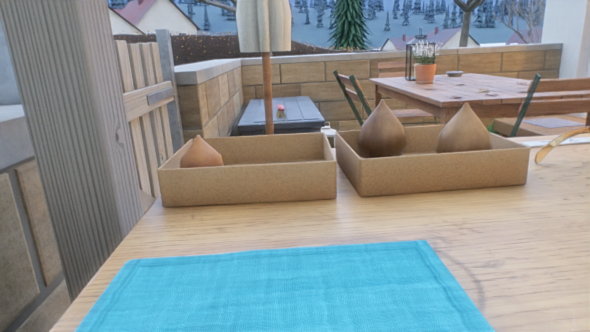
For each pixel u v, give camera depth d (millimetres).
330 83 3368
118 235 408
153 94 1211
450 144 310
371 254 212
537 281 185
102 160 385
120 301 183
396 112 3005
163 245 238
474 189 302
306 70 3327
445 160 294
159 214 285
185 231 255
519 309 166
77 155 382
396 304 170
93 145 380
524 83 2028
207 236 247
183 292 188
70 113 370
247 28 1645
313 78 3350
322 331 156
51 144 378
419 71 2256
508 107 1651
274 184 292
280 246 230
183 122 1538
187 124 1541
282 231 248
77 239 407
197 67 1801
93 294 192
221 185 291
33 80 360
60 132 375
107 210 400
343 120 3469
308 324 160
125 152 429
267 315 167
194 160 301
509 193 291
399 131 346
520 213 257
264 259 212
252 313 169
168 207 297
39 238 487
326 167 289
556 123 2957
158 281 198
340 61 3321
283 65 3306
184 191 292
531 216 252
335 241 232
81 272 418
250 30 1651
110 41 407
